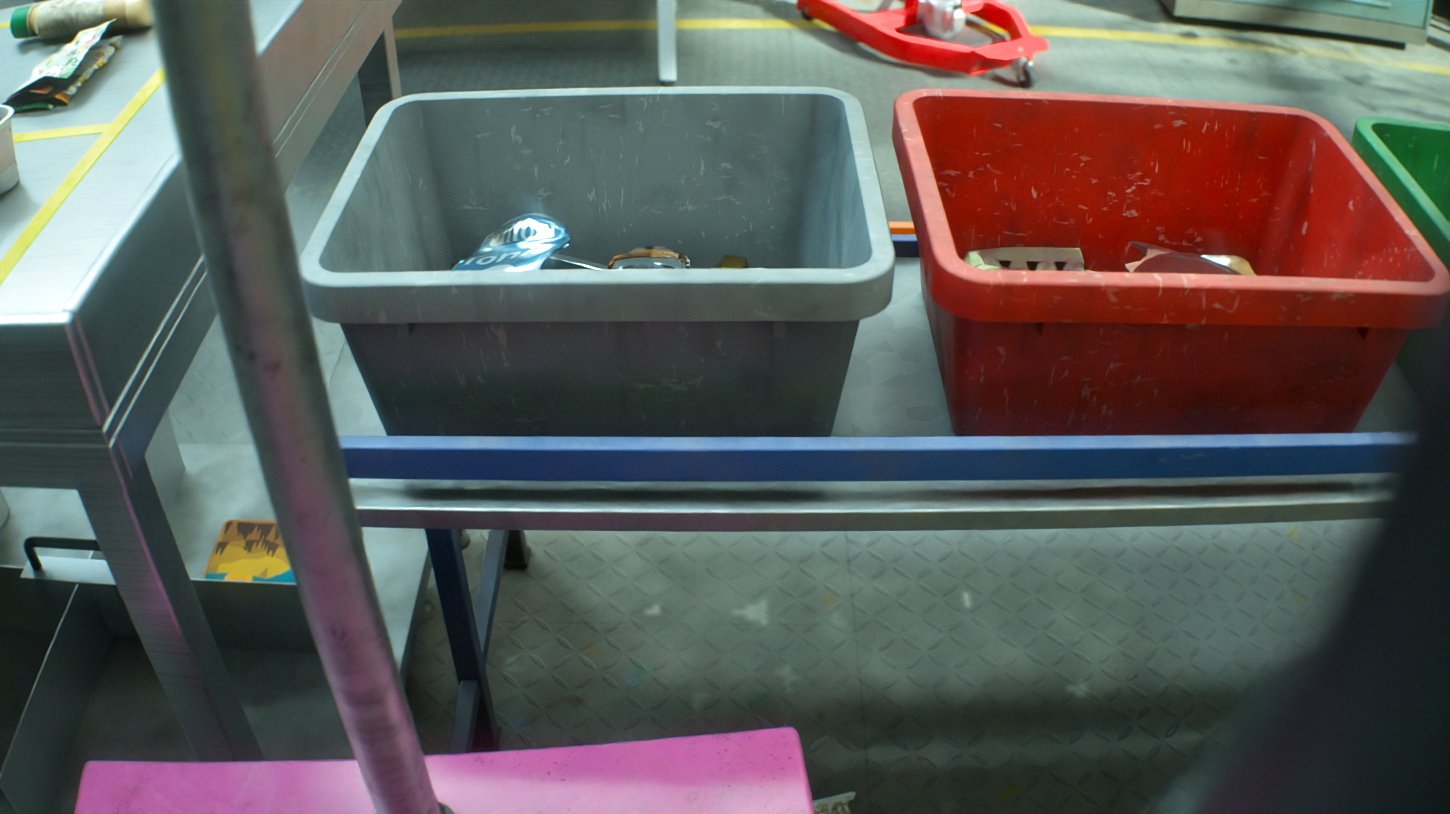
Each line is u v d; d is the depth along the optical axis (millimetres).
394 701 675
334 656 638
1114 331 837
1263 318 804
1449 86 3345
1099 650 1687
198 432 2094
